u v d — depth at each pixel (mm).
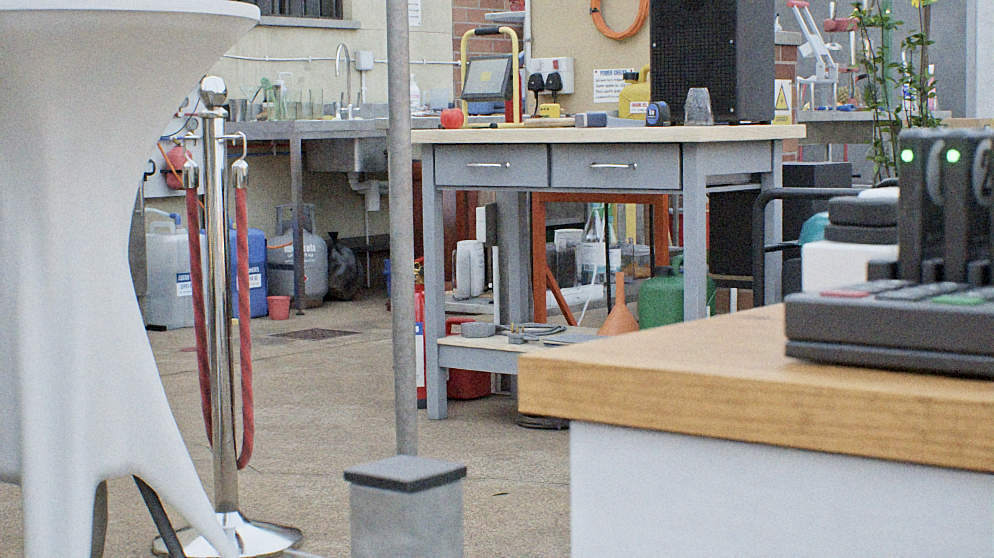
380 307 7783
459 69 9221
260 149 8077
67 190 2607
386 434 4611
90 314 2638
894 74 10847
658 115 4252
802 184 4660
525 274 5109
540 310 5202
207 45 2633
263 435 4624
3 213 2617
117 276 2686
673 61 4366
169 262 7650
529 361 854
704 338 911
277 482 4013
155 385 2731
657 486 823
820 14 11156
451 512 970
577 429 852
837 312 793
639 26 4819
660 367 808
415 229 7533
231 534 3340
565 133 4355
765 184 4503
